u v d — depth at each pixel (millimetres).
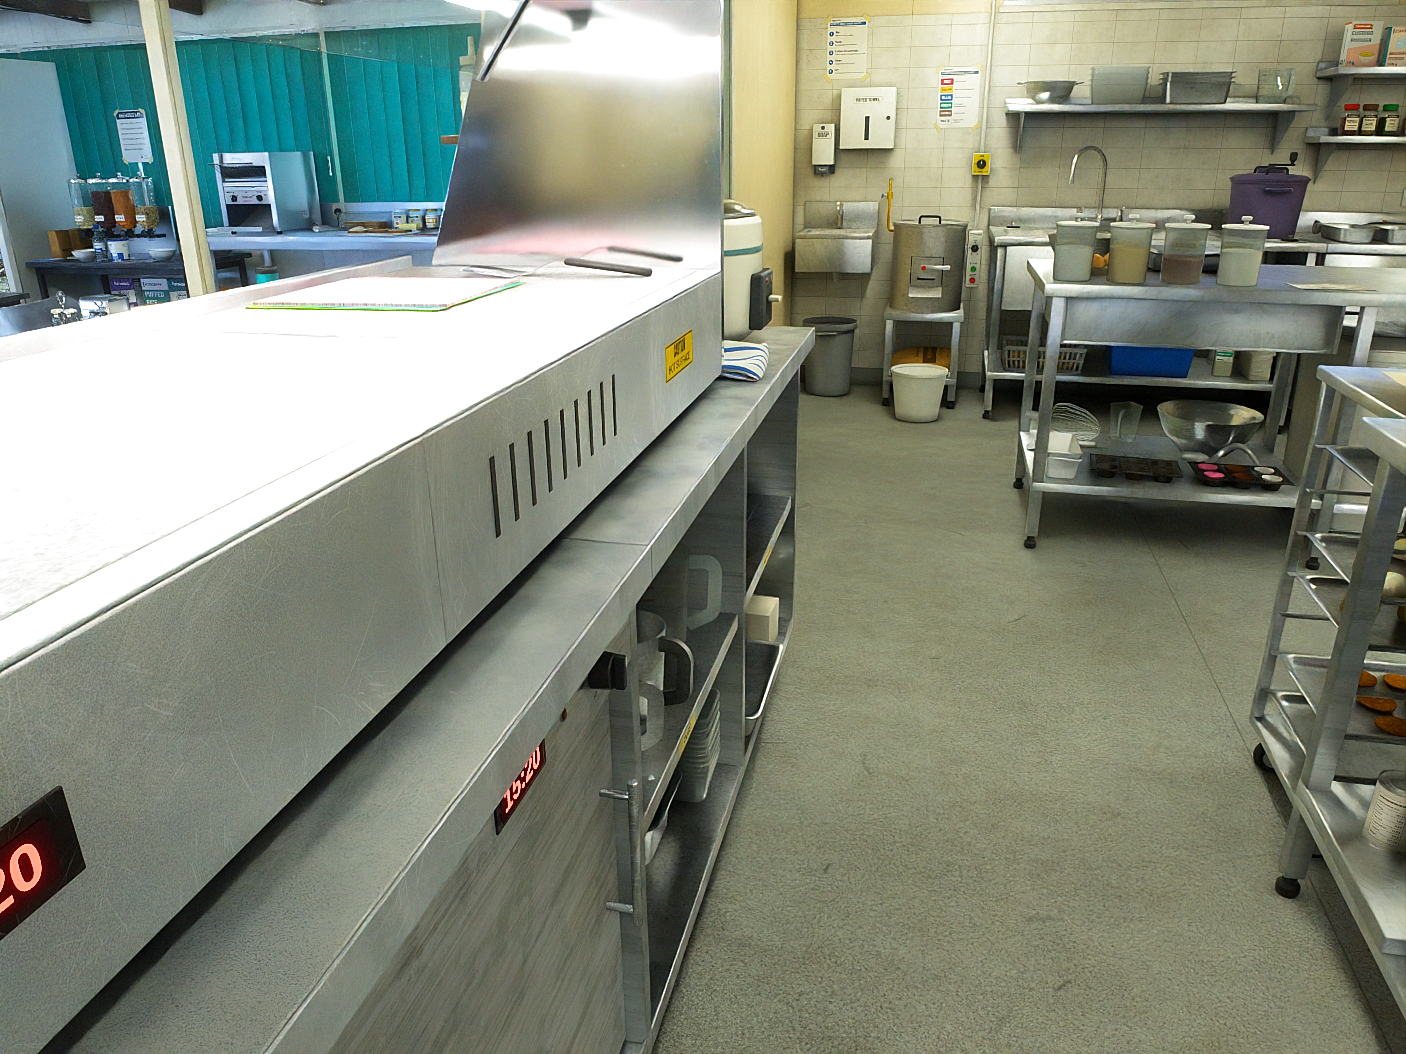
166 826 476
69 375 893
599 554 983
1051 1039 1512
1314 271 3336
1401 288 2934
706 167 1549
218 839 514
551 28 1530
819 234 5158
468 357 941
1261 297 2911
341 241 5376
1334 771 1682
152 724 463
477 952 800
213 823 509
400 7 5614
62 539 505
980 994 1598
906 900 1804
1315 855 1875
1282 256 4903
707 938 1723
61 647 409
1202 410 3681
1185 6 4711
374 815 598
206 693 498
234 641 516
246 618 525
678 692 1415
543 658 783
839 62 5171
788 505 2319
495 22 1527
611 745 1131
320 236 5416
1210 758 2207
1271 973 1622
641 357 1201
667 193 1577
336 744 617
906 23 5033
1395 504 1509
